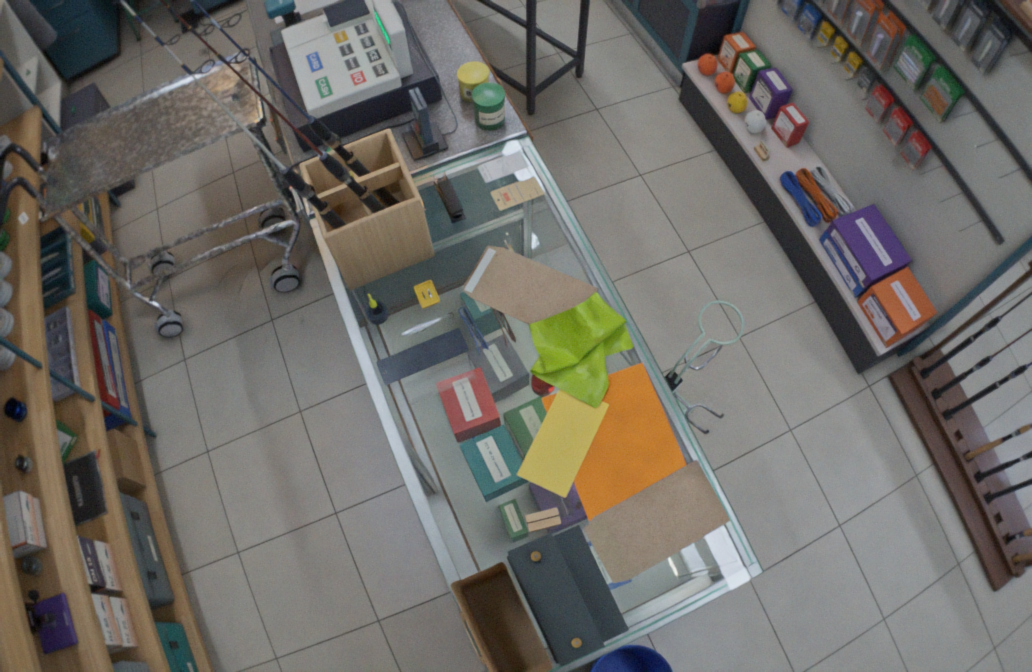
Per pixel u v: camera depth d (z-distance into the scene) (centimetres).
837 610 215.2
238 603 214.6
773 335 252.8
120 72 307.8
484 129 172.5
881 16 176.8
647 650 187.8
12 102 197.9
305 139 113.6
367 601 216.7
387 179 142.1
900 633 211.1
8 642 108.8
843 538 224.7
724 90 260.6
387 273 156.4
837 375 247.1
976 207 182.4
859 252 222.2
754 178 264.4
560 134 285.7
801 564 221.6
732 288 259.7
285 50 171.7
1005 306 259.6
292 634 211.6
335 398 242.4
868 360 237.0
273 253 264.1
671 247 265.9
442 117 174.5
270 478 231.3
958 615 212.4
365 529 225.7
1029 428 192.2
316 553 222.2
